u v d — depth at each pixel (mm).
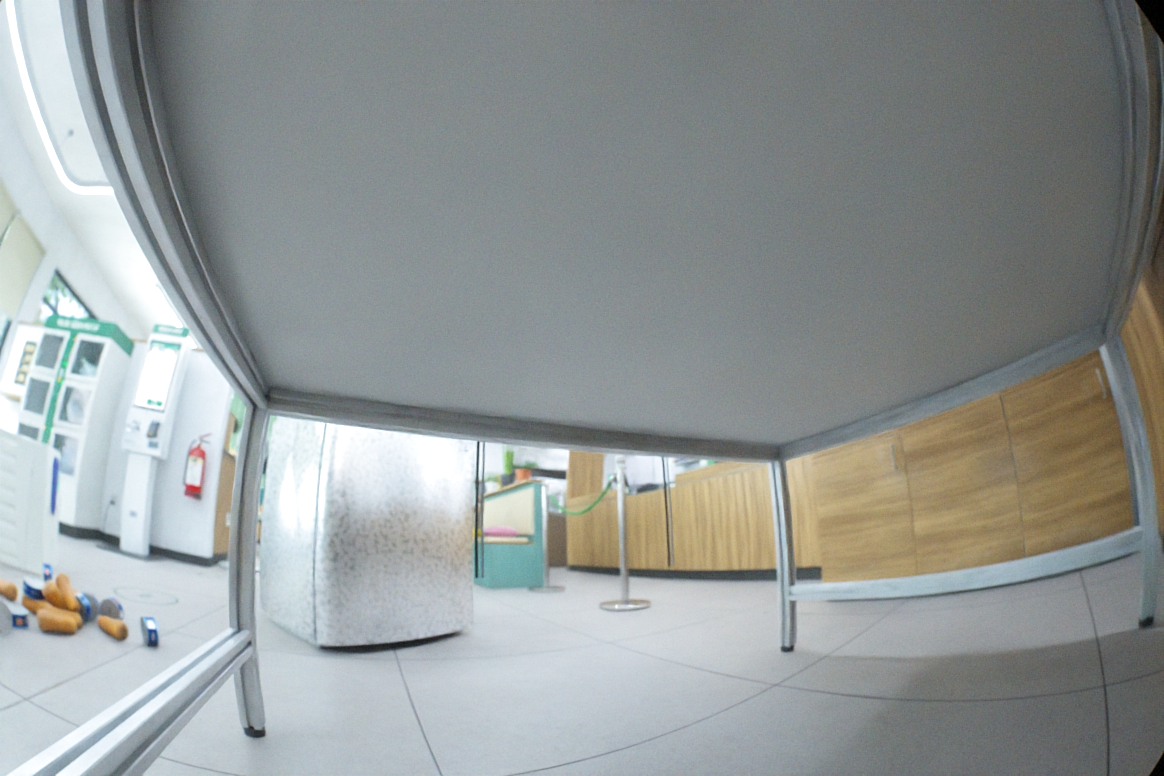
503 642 1482
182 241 248
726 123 232
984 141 178
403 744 566
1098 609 322
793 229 330
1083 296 312
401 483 1436
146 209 187
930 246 318
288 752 426
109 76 80
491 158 267
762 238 347
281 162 235
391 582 1290
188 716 222
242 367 489
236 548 549
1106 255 212
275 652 930
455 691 898
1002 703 305
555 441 905
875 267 368
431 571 1458
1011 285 345
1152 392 291
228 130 191
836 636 1067
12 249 1141
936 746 308
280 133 210
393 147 246
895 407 881
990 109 148
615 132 247
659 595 2707
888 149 222
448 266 387
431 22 160
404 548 1376
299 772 378
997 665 432
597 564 4867
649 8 158
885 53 148
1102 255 217
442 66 190
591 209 322
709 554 3324
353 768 440
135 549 1742
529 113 231
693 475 3688
